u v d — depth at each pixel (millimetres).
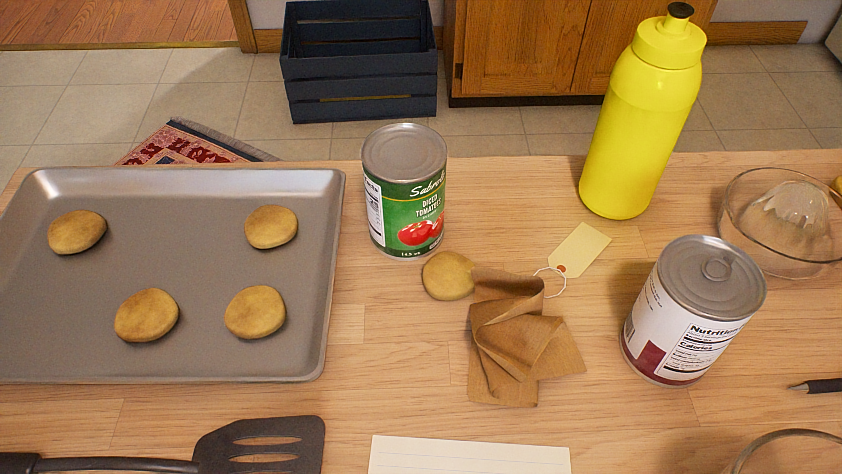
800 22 2107
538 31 1599
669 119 491
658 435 452
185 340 501
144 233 578
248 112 1883
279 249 566
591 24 1588
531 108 1910
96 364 485
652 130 499
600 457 441
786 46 2162
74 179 605
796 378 484
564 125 1856
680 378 463
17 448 441
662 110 482
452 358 493
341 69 1705
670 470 435
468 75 1698
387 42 2014
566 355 488
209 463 431
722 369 489
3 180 1674
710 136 1828
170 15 2264
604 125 529
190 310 520
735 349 501
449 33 1799
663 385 476
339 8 1901
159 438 447
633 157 525
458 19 1582
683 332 419
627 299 534
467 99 1884
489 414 462
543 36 1612
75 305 523
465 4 1549
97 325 509
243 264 554
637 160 526
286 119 1862
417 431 452
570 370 480
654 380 476
